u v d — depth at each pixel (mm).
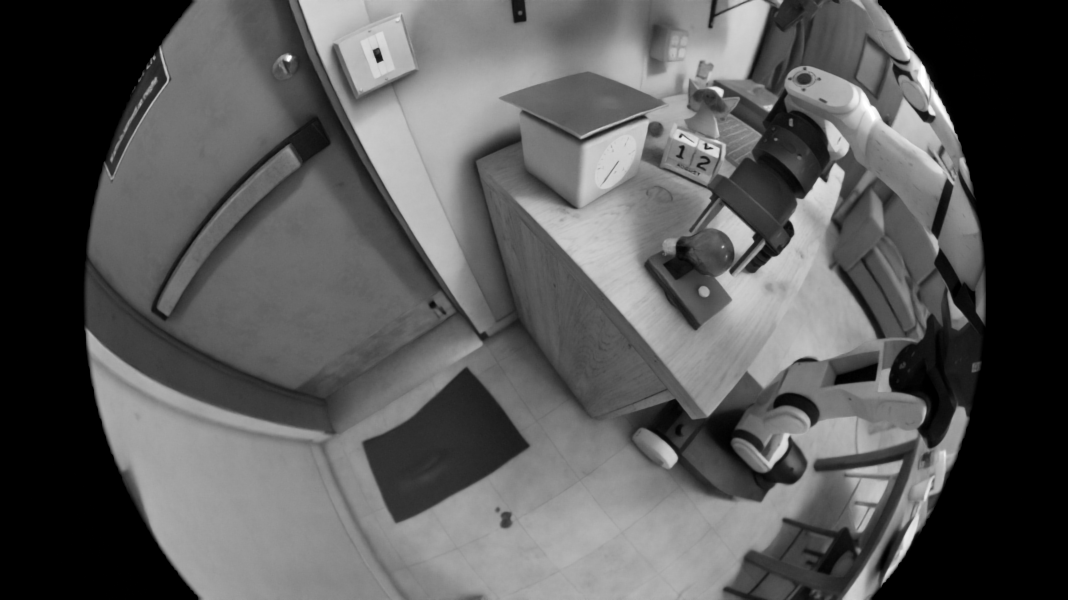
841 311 1137
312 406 994
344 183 546
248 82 213
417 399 1144
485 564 790
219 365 522
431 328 1258
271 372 756
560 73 478
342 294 784
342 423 1064
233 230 391
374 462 1001
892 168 79
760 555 569
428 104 395
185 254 272
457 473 984
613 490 922
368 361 1130
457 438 1055
